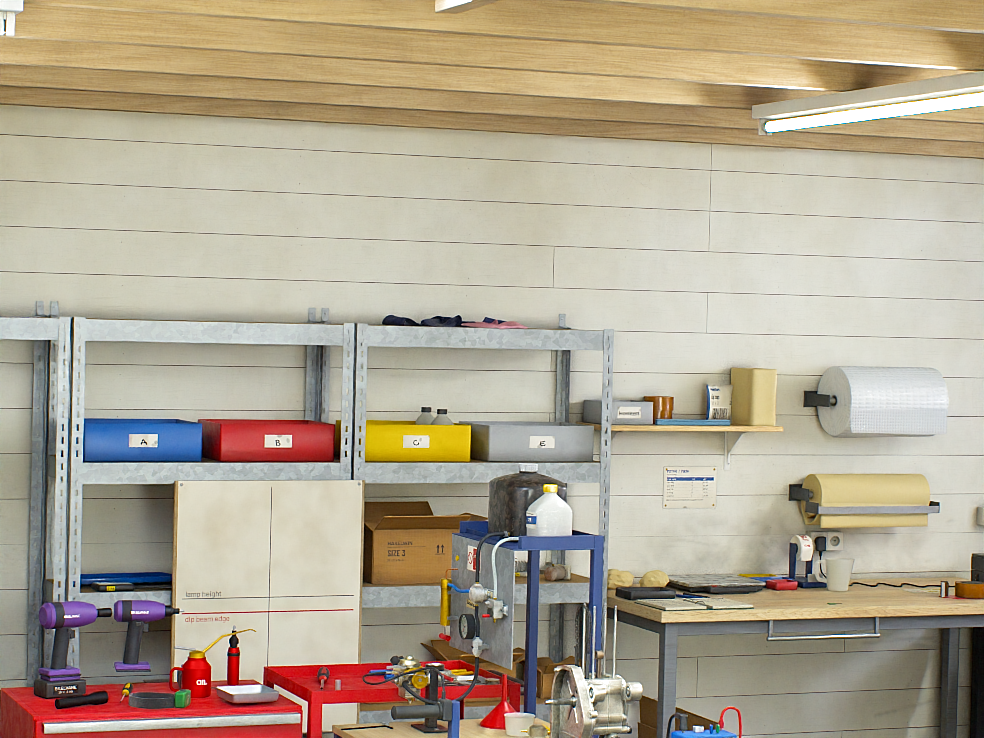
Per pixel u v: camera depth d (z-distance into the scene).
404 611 8.150
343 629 7.625
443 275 8.165
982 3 4.664
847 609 7.930
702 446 8.548
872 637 7.976
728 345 8.574
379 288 8.081
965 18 4.650
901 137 7.423
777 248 8.635
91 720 5.831
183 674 6.144
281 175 7.942
